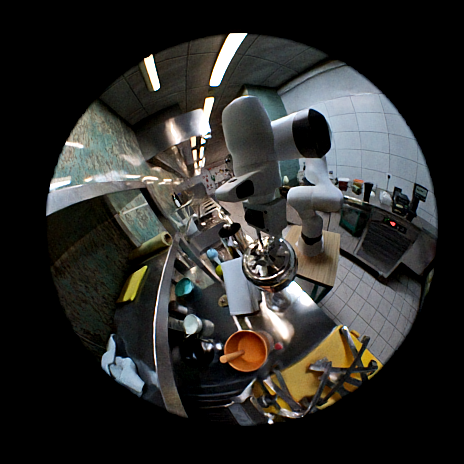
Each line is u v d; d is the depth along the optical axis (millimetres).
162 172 1519
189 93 558
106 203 148
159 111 606
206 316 370
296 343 196
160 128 764
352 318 457
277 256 234
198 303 435
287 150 152
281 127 124
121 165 423
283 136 132
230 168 3156
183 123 870
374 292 468
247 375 138
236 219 3038
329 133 89
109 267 215
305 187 372
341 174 1017
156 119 659
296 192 392
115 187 152
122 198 229
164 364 57
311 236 448
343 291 726
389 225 348
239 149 131
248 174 141
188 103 758
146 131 685
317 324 218
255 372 144
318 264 454
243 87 681
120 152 391
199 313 388
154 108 504
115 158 339
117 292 200
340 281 828
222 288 479
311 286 782
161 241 344
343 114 422
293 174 1662
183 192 2886
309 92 493
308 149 125
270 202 180
